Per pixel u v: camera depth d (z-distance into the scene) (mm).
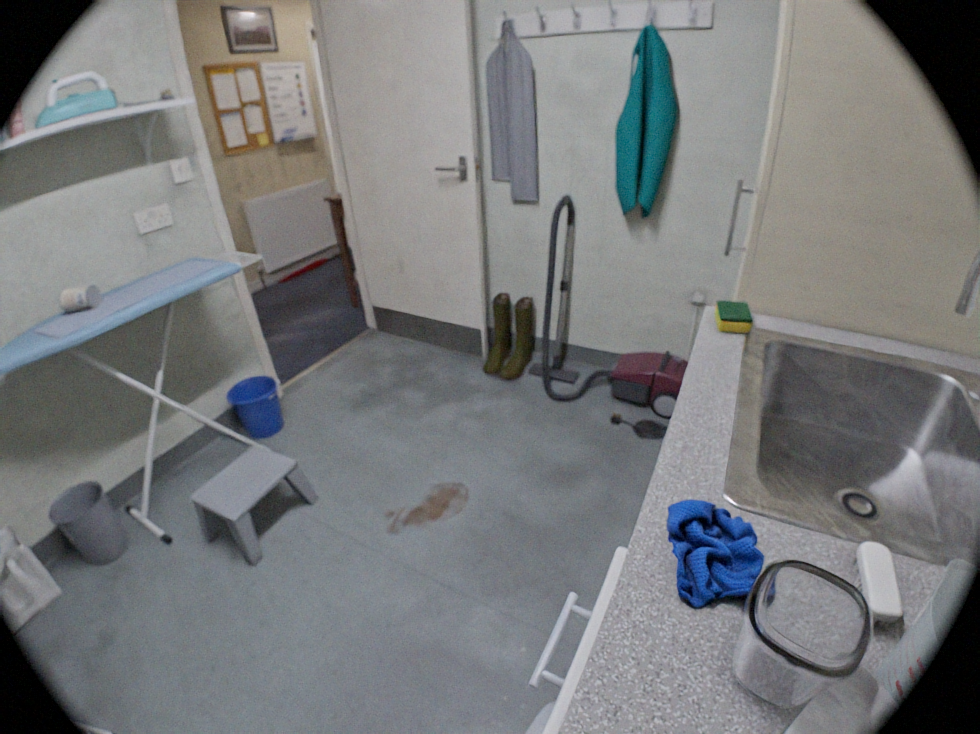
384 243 2632
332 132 2495
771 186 869
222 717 1134
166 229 1753
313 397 2445
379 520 1722
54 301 1448
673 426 696
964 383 726
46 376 1471
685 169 1859
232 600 1451
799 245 895
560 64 1883
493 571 1515
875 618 393
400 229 2520
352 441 2121
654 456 1928
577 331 2500
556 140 2058
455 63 1907
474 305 2510
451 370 2598
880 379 824
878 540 486
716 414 713
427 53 1945
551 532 1635
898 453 831
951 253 748
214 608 1425
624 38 1717
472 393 2394
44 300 1417
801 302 945
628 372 2141
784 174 847
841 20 665
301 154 3944
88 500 1606
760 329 930
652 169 1811
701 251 1991
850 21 657
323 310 3415
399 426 2195
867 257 838
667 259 2082
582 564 1517
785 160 834
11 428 1386
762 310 996
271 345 2985
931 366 780
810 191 838
